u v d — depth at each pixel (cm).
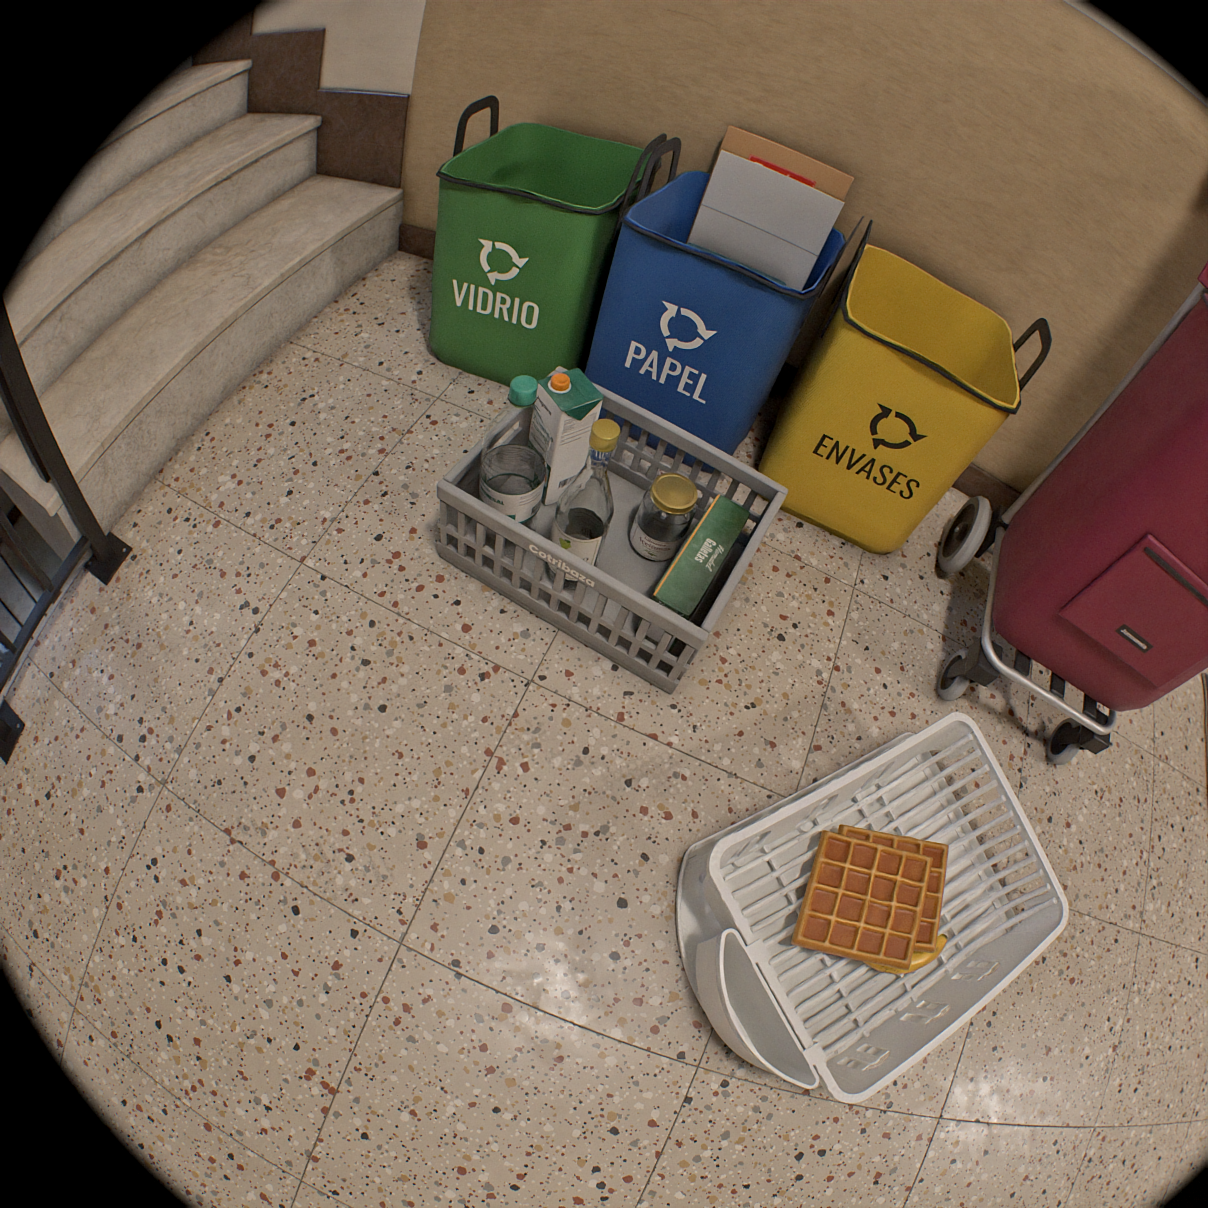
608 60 86.9
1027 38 59.0
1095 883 102.4
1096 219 80.3
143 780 71.8
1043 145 74.4
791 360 130.7
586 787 90.3
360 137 108.1
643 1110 71.1
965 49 66.0
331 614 91.6
